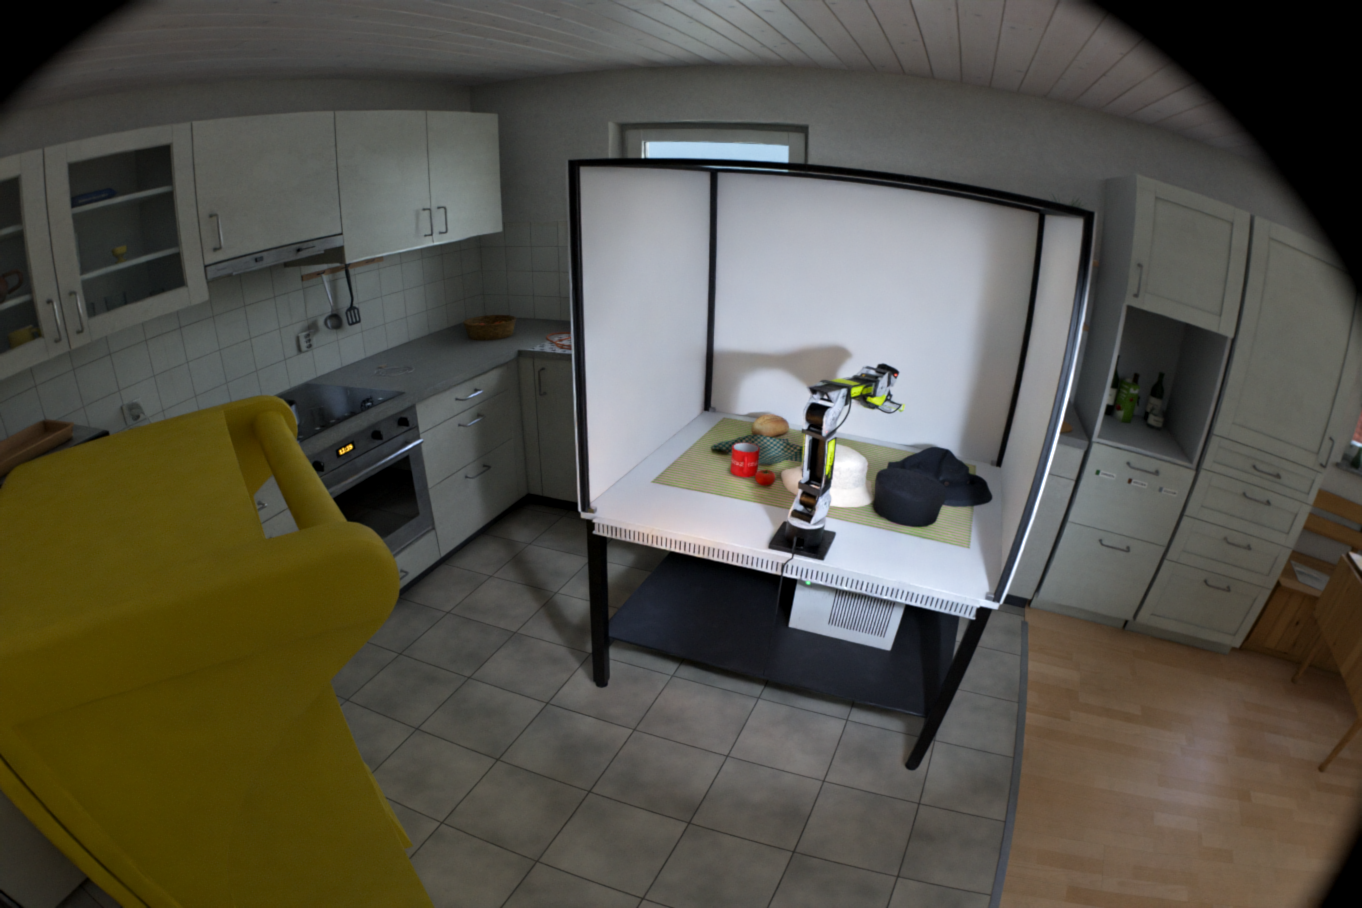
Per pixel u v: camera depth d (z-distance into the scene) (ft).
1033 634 8.373
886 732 7.068
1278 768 5.616
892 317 7.027
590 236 5.143
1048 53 3.923
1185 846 5.072
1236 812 5.253
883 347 7.284
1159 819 5.469
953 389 7.184
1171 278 5.450
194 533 2.789
